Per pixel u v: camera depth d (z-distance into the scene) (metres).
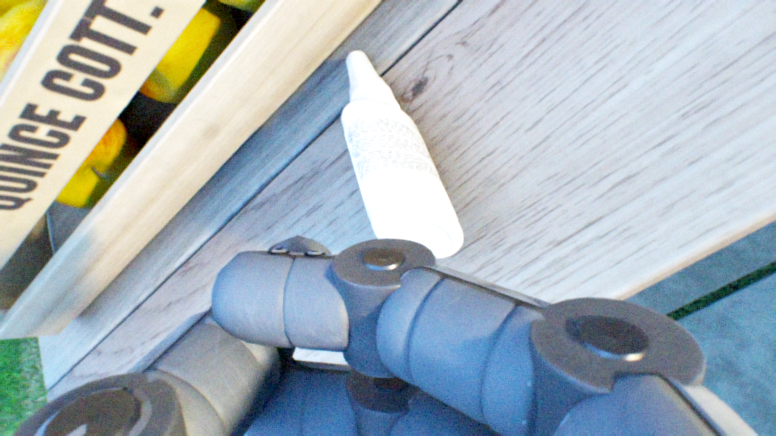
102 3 0.189
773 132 0.161
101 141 0.316
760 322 0.788
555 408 0.053
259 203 0.300
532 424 0.057
